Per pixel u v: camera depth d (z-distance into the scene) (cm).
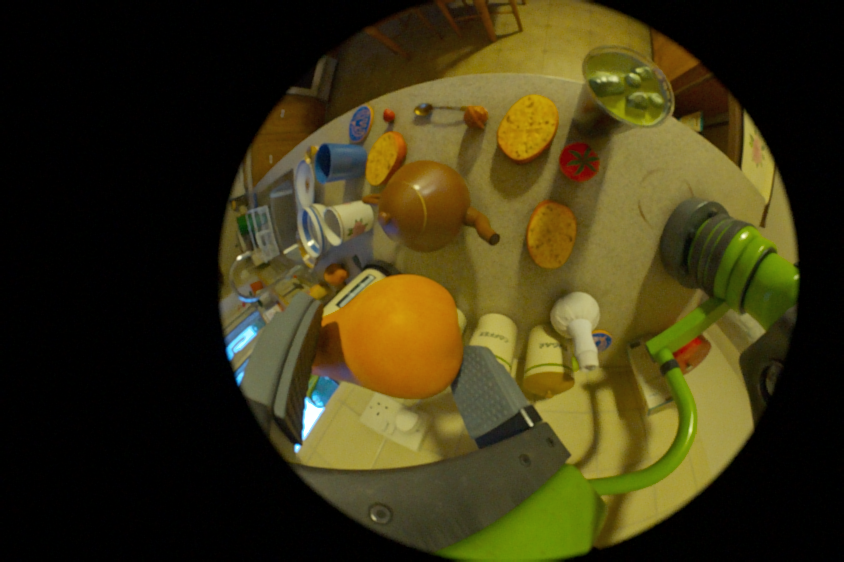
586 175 19.7
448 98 18.6
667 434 22.6
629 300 31.9
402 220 16.9
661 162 18.5
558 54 52.0
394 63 55.7
